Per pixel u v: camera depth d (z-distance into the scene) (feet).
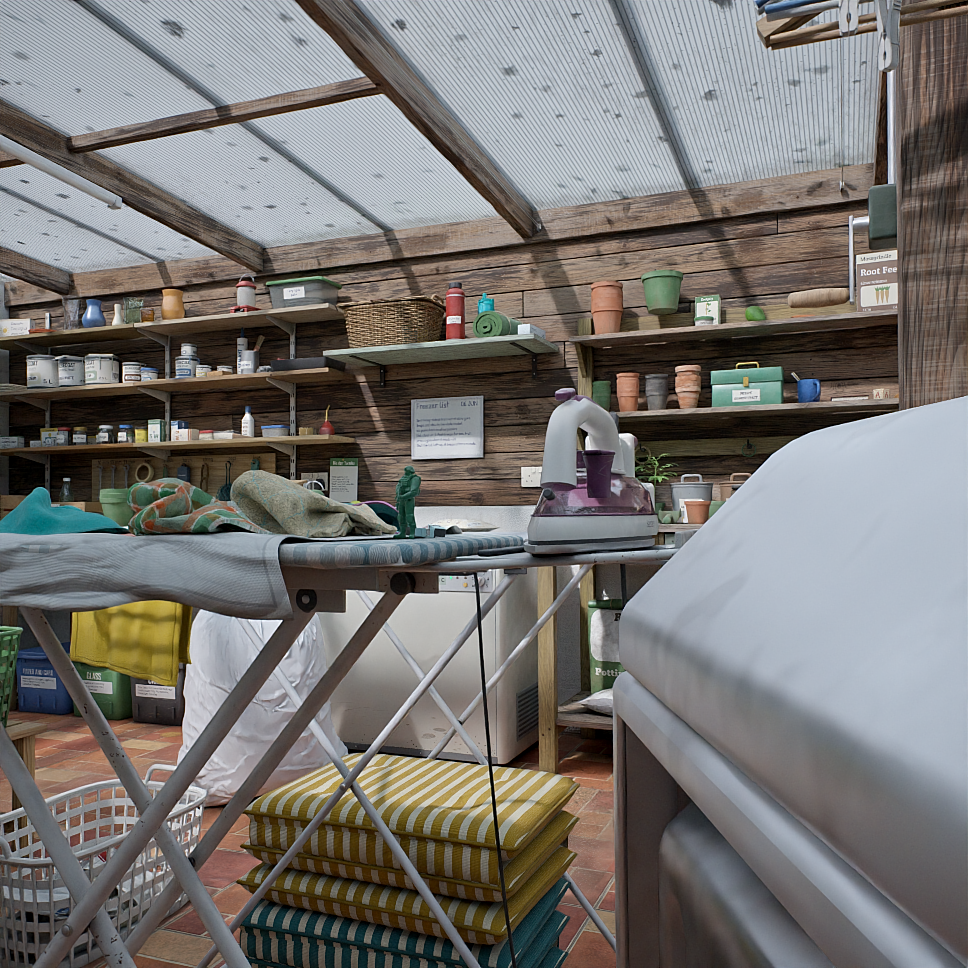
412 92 9.351
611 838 8.603
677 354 12.189
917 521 0.616
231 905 7.206
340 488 14.104
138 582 2.676
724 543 0.955
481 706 10.811
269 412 14.699
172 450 15.355
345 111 10.246
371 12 8.428
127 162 11.678
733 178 11.803
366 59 8.491
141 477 15.523
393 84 8.961
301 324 14.438
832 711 0.508
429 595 11.096
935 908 0.388
